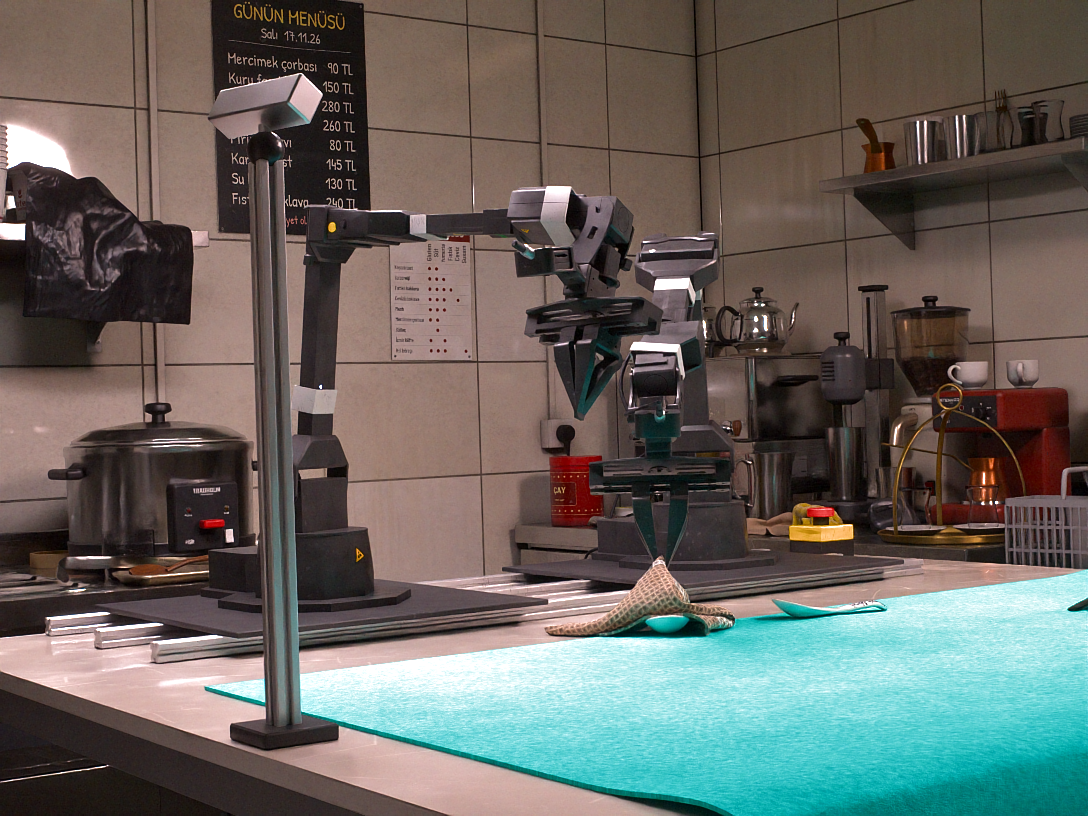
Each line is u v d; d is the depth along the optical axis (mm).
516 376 3903
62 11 3259
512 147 3908
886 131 3784
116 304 3022
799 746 1161
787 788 1005
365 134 3665
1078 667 1459
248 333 3491
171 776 1361
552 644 1718
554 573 2250
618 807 1017
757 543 3258
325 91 3607
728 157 4179
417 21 3755
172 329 3389
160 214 3378
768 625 1811
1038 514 2755
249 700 1439
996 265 3560
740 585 2134
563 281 1734
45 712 1593
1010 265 3532
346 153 3636
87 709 1478
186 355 3406
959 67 3620
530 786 1083
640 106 4145
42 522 3219
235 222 3474
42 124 3232
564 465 3752
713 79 4213
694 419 2272
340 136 3628
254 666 1650
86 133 3285
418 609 1861
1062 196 3427
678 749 1168
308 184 3578
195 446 2886
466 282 3819
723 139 4191
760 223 4099
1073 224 3409
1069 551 2719
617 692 1412
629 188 4118
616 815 997
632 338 4116
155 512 2865
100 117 3303
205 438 2913
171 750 1360
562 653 1651
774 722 1255
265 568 1263
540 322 1780
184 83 3413
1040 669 1455
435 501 3763
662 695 1390
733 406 3687
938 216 3676
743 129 4135
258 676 1585
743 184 4141
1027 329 3503
